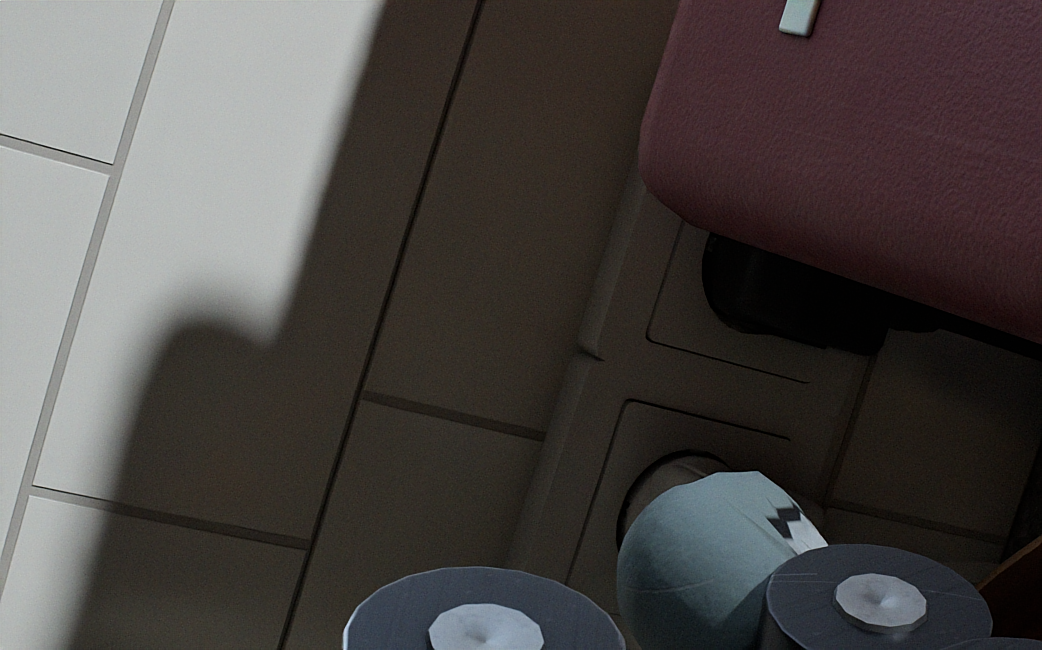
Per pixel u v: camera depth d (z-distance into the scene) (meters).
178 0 0.454
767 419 0.546
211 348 0.476
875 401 0.576
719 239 0.521
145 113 0.456
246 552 0.492
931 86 0.303
